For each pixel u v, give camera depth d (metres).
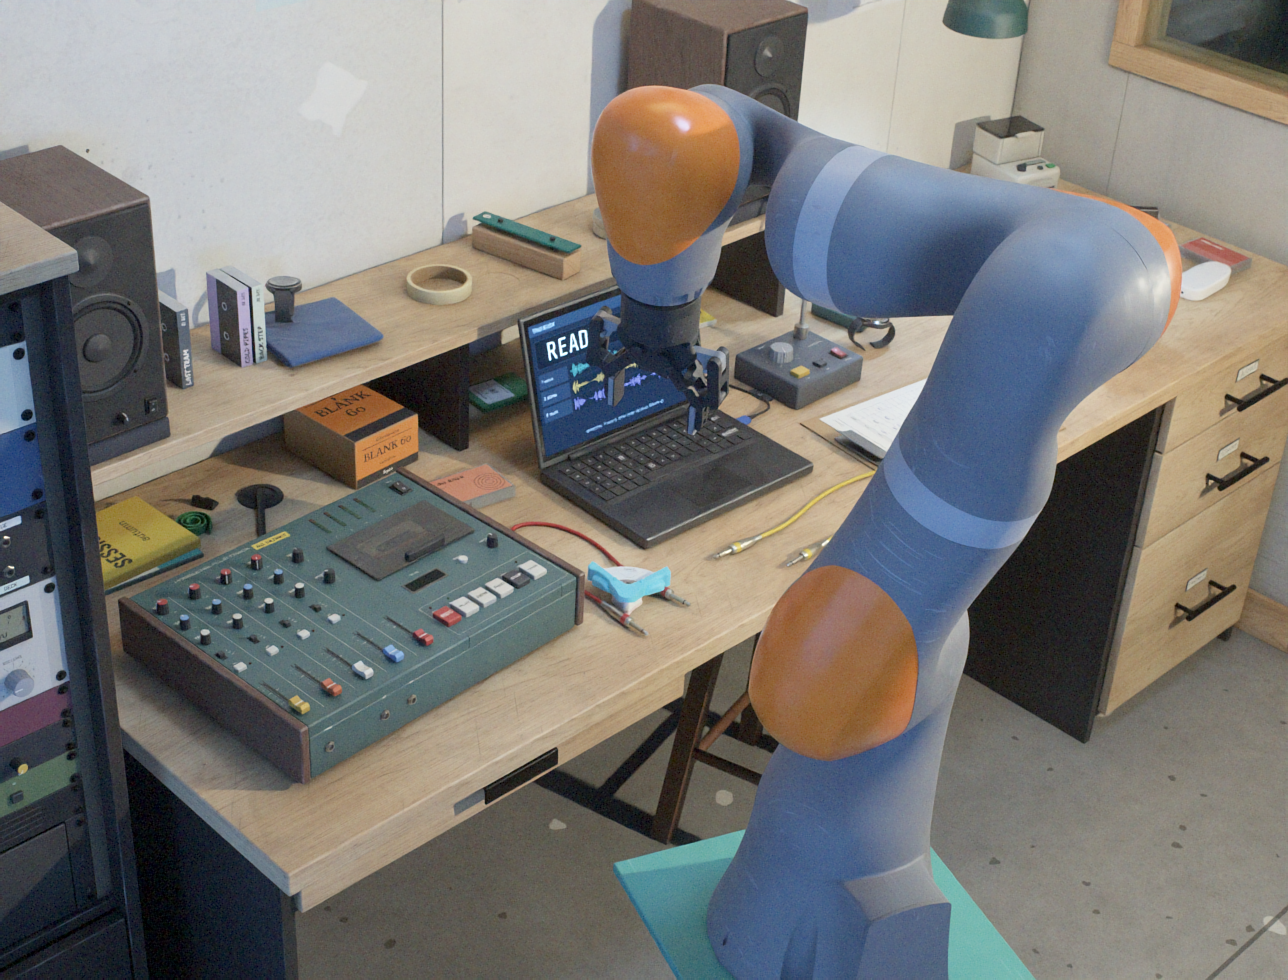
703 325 3.135
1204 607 3.474
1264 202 3.482
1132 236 1.488
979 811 3.334
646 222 1.704
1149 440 3.170
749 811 3.304
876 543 1.654
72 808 2.133
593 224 2.923
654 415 2.827
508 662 2.347
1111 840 3.288
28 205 2.173
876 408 2.932
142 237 2.220
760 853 1.892
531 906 3.089
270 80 2.543
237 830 2.096
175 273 2.564
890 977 1.851
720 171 1.688
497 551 2.421
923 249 1.564
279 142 2.595
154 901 2.372
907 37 3.477
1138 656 3.462
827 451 2.827
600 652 2.394
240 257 2.629
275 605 2.302
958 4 2.985
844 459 2.811
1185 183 3.585
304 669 2.202
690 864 2.066
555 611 2.378
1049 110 3.746
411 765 2.198
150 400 2.320
